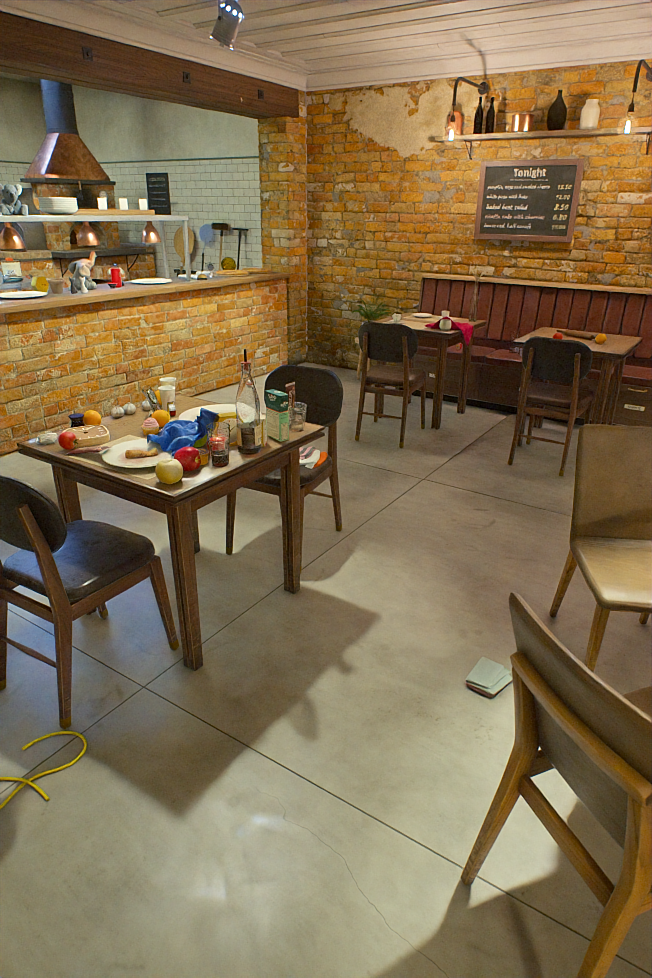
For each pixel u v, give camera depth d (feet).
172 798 5.798
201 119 21.453
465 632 8.155
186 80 15.273
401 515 11.255
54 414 14.531
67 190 21.047
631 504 7.348
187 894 4.987
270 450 7.245
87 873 5.131
